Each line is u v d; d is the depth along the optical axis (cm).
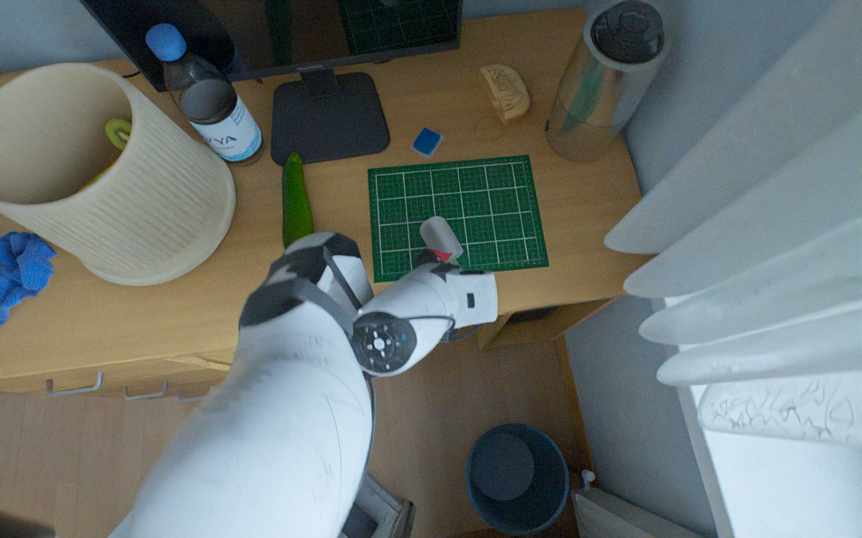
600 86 61.9
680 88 67.1
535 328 139.5
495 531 124.9
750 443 55.9
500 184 79.0
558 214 77.4
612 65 58.6
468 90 85.2
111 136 67.3
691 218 46.2
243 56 67.5
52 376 80.1
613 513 92.0
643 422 93.7
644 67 58.5
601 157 80.7
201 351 71.2
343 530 107.0
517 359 143.4
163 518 18.3
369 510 117.3
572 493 118.3
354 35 67.3
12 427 138.6
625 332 96.5
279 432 21.1
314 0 60.8
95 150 71.9
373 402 44.1
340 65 72.4
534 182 79.3
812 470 54.9
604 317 106.7
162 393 101.7
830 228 35.4
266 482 19.0
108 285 74.3
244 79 71.8
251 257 75.6
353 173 80.1
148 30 60.8
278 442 20.6
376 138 80.6
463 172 79.8
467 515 130.3
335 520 21.7
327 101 83.1
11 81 56.6
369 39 68.4
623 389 101.4
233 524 18.1
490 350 144.4
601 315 108.3
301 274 37.8
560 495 109.9
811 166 34.5
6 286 70.8
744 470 55.0
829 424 43.8
